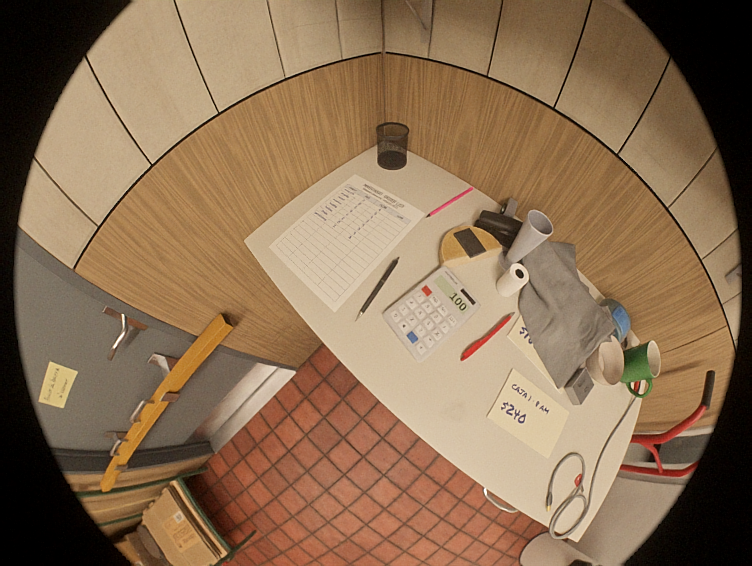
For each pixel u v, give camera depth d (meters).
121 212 0.185
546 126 0.265
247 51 0.194
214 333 0.475
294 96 0.319
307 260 0.414
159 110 0.155
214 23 0.121
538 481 0.221
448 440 0.275
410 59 0.342
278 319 0.768
